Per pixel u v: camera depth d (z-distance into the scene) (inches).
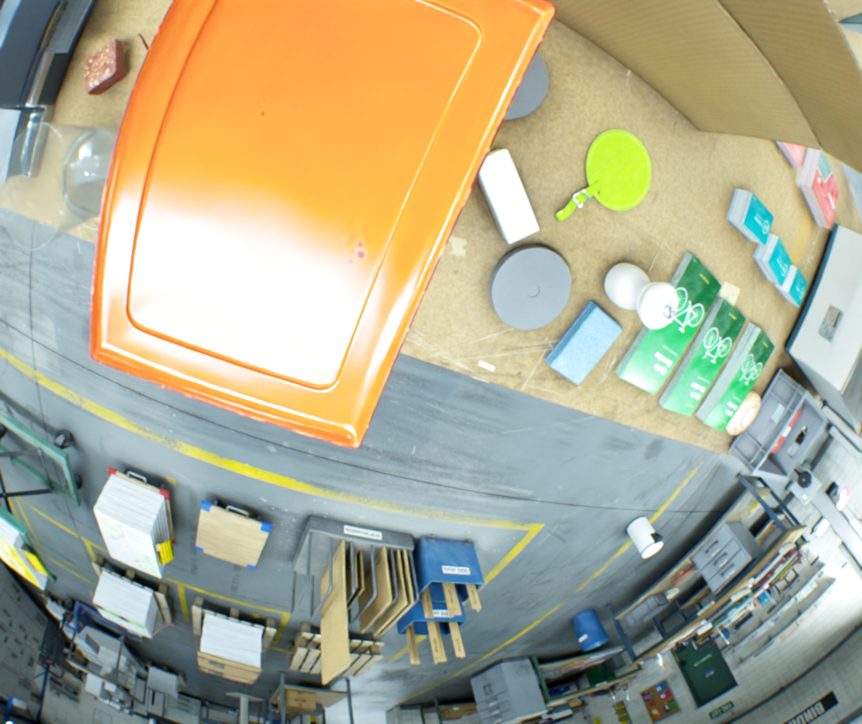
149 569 53.64
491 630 113.07
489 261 17.28
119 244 5.18
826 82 4.44
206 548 65.64
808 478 26.63
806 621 81.07
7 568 73.79
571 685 201.33
